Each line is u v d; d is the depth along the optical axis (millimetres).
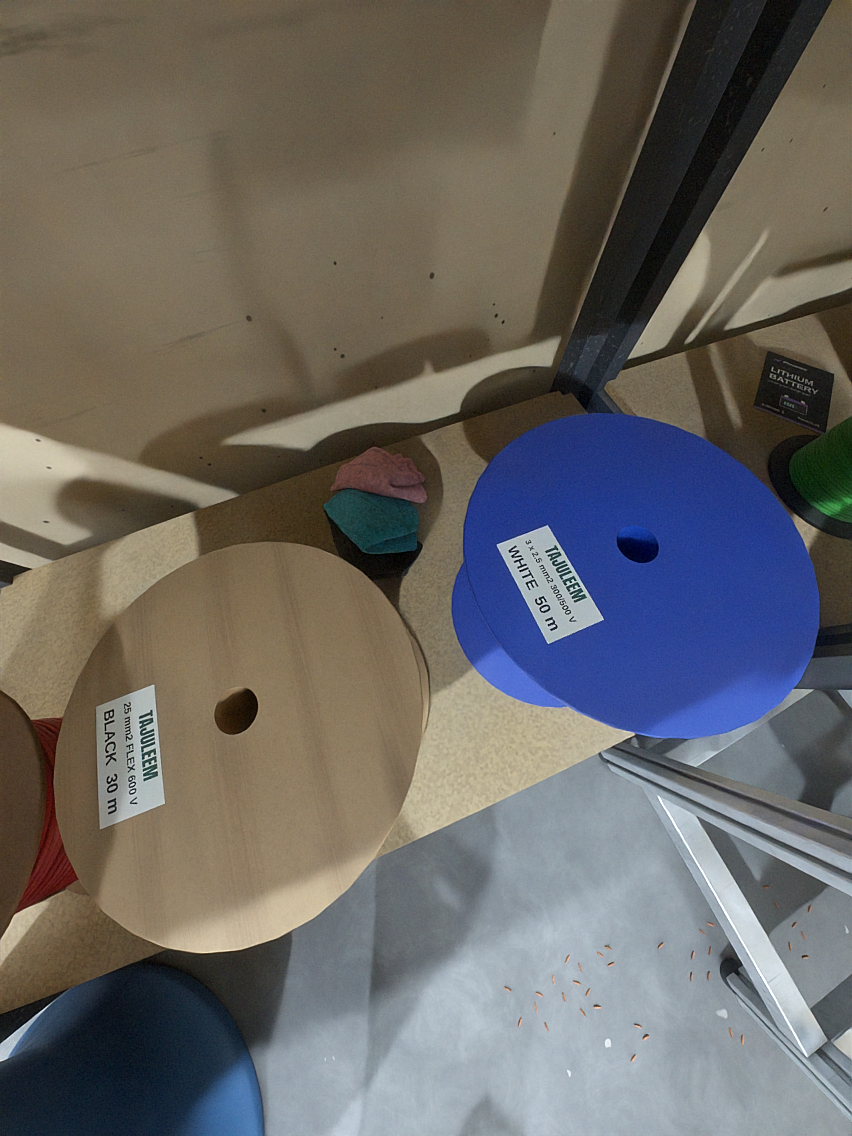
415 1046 429
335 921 483
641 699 207
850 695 471
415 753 217
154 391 425
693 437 283
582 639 222
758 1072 404
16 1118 272
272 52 234
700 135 313
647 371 644
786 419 589
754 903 473
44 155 234
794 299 749
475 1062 421
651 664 215
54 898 360
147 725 227
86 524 572
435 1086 413
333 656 242
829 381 621
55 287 302
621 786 538
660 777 388
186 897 191
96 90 218
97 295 320
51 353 346
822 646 387
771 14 258
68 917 354
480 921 479
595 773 546
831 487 482
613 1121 393
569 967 456
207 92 239
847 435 456
